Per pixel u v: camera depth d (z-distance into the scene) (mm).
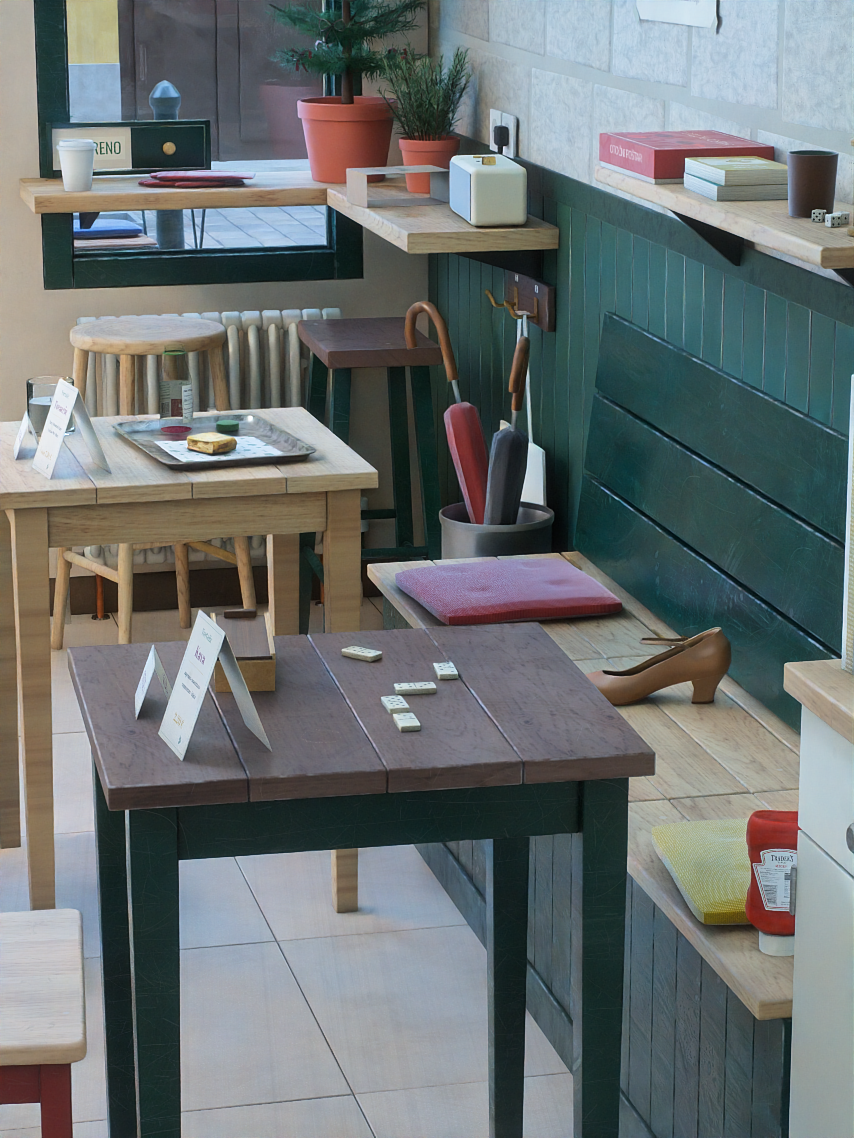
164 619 6582
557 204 5539
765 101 4395
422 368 5933
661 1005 3714
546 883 4239
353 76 6480
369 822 3155
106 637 6433
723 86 4575
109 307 6477
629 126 5063
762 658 4356
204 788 3065
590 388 5393
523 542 5365
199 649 3171
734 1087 3444
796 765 4079
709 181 4155
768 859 3355
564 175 5465
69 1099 3150
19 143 6345
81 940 3423
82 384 6171
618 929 3226
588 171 5336
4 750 5036
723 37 4562
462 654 3538
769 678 4323
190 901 4825
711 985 3507
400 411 6243
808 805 3111
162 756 3144
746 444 4478
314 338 6027
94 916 4759
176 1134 3183
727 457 4556
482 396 6198
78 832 5167
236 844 3131
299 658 3522
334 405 5907
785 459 4315
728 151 4325
